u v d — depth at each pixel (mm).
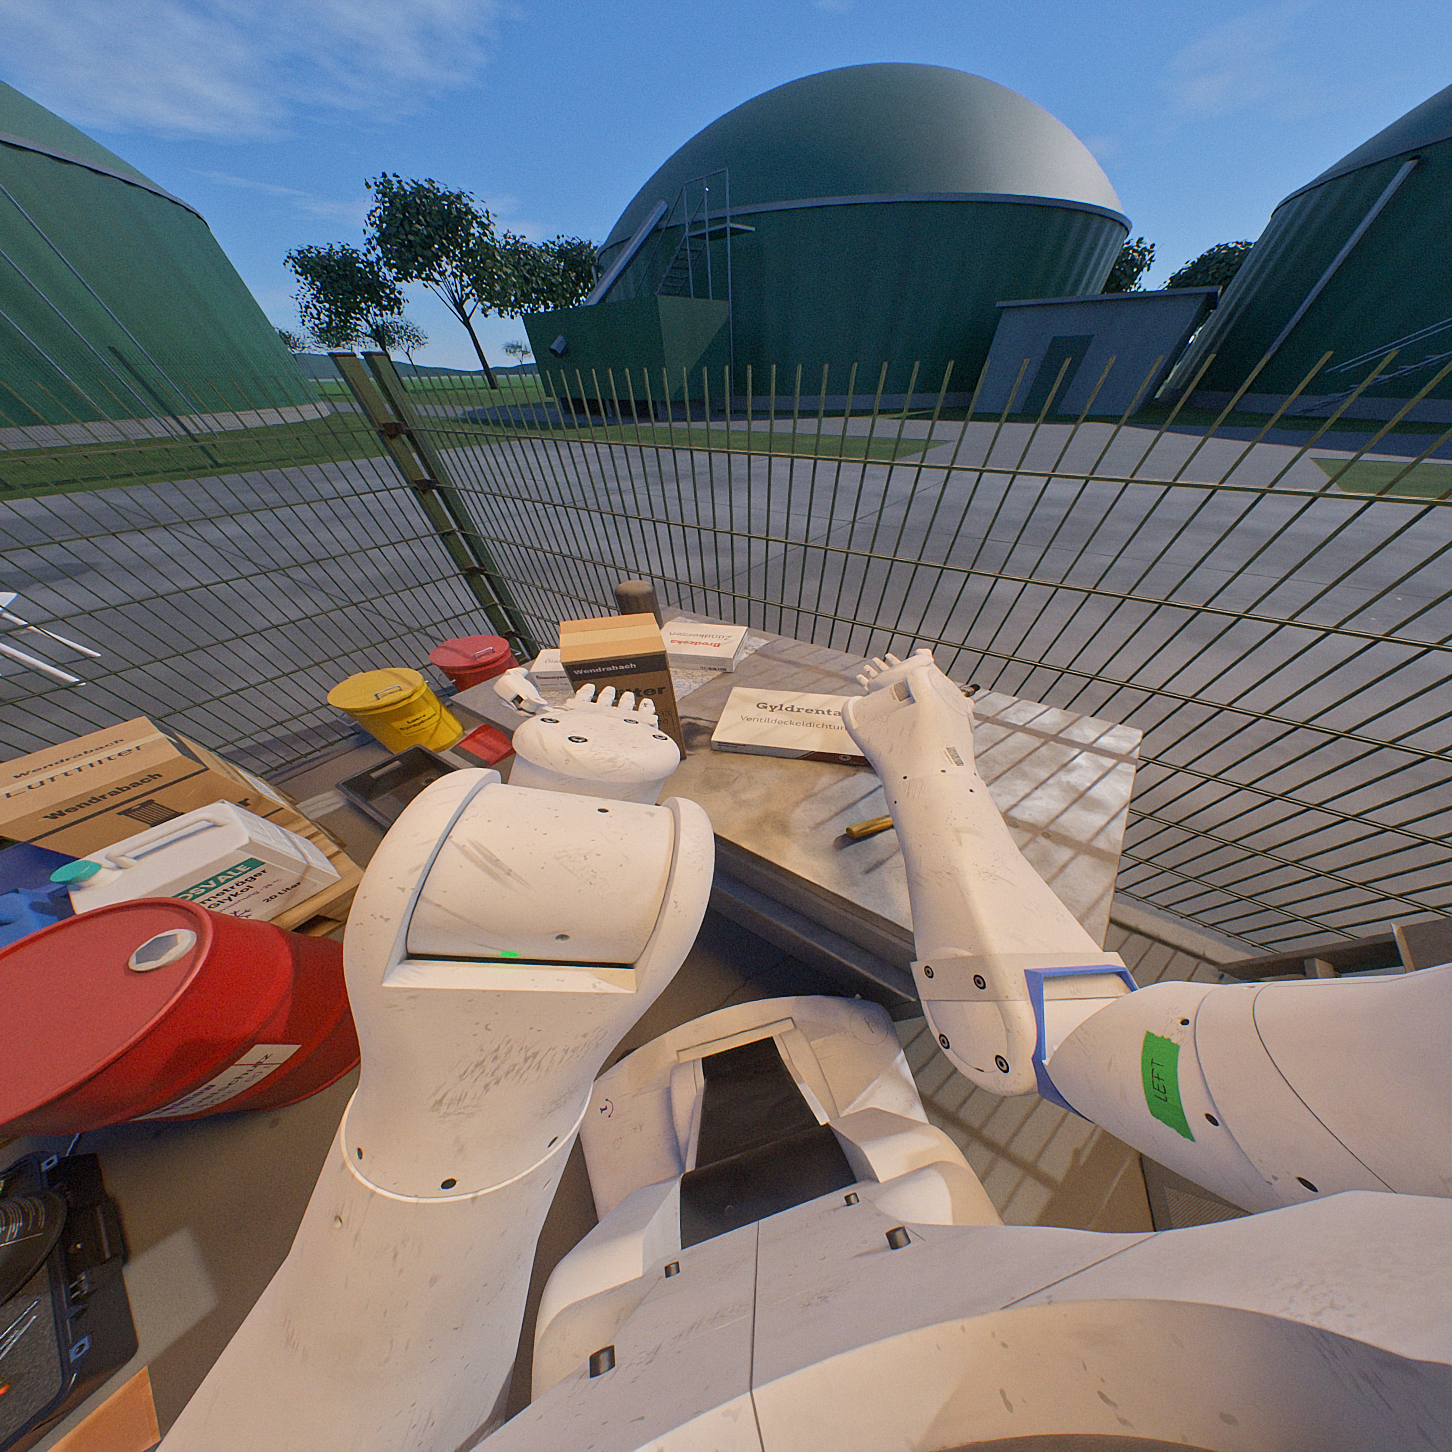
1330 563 3409
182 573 3643
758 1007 852
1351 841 839
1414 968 743
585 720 223
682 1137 544
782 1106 430
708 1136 405
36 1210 746
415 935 125
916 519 4570
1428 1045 116
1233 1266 60
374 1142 132
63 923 774
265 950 841
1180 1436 55
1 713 2135
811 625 2728
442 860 126
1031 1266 80
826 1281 107
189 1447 135
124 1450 657
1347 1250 56
